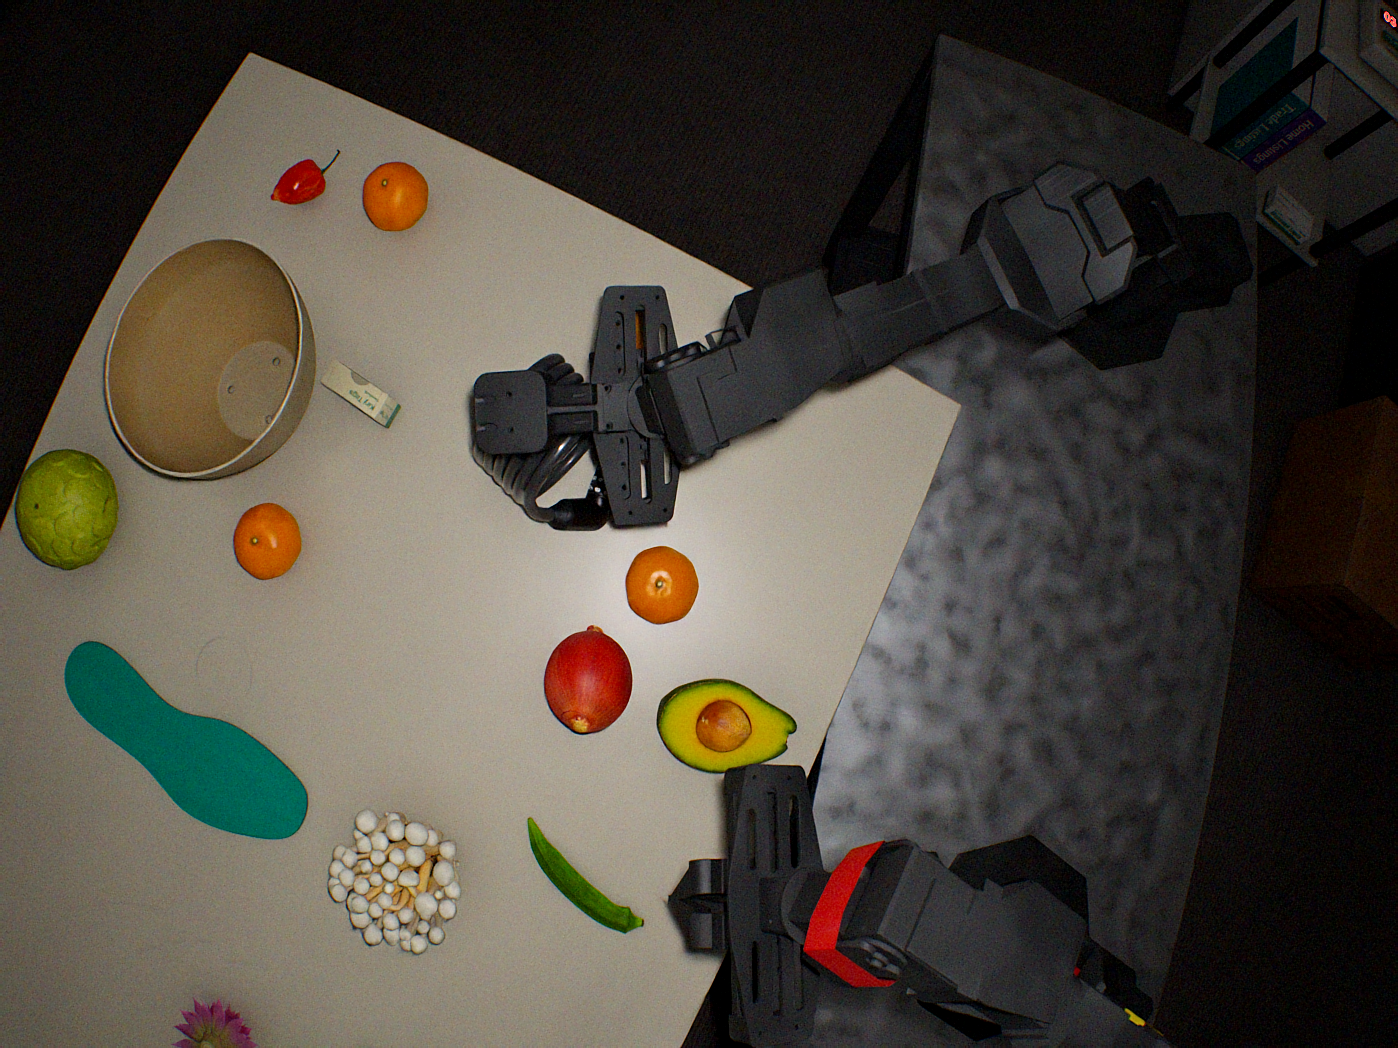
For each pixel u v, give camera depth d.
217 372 0.649
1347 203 1.618
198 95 1.396
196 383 0.633
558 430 0.501
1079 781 0.821
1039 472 0.846
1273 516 1.581
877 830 0.791
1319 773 1.566
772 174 1.524
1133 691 0.838
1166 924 0.820
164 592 0.635
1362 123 1.369
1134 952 0.813
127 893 0.602
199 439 0.620
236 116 0.679
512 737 0.664
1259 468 1.607
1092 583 0.843
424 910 0.577
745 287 0.724
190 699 0.630
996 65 0.891
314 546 0.657
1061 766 0.820
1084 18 1.665
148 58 1.387
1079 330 0.859
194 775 0.620
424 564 0.668
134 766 0.616
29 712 0.604
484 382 0.486
